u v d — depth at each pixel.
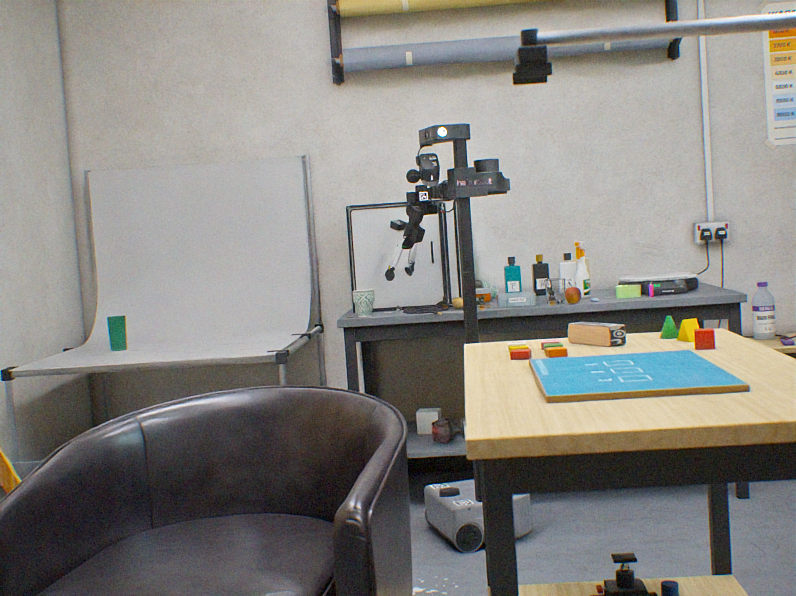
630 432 1.503
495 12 4.684
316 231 4.793
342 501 2.485
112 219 4.740
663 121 4.680
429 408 4.545
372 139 4.751
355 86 4.738
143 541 2.332
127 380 4.886
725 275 4.714
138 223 4.735
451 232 4.293
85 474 2.337
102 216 4.741
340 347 4.825
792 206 4.678
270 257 4.716
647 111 4.681
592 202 4.721
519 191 4.734
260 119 4.770
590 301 4.128
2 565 2.001
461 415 4.819
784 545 3.490
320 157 4.768
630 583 2.384
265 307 4.663
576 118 4.699
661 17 4.649
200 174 4.705
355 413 2.485
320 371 4.771
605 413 1.634
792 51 4.630
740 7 4.629
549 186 4.726
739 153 4.674
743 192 4.685
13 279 4.136
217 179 4.703
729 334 2.493
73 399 4.678
